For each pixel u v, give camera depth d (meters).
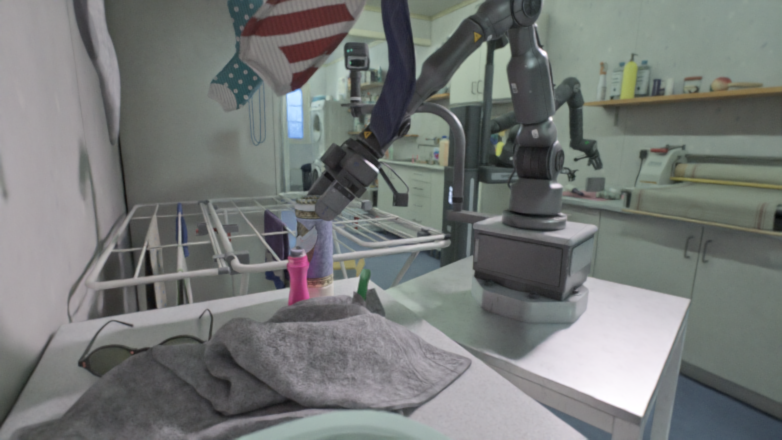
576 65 2.989
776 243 1.626
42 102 0.631
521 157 0.826
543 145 0.798
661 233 2.006
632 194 2.051
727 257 1.773
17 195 0.497
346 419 0.235
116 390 0.389
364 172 0.620
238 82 0.576
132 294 1.509
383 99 0.548
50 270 0.596
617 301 0.907
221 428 0.358
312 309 0.527
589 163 2.379
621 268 2.202
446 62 0.639
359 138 0.640
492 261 0.864
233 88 0.573
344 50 1.002
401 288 0.969
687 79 2.226
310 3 0.309
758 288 1.687
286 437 0.220
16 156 0.506
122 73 1.450
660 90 2.413
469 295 0.931
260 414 0.395
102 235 1.023
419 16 4.455
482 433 0.380
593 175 2.938
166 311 0.634
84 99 0.953
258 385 0.404
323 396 0.389
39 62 0.635
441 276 1.056
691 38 2.331
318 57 0.319
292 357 0.413
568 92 2.053
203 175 1.631
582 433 1.611
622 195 2.594
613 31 2.727
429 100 4.635
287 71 0.311
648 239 2.063
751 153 2.132
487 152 2.267
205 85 1.576
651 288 2.070
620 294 0.948
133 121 1.490
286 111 7.035
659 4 2.465
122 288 1.276
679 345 0.924
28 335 0.493
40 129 0.609
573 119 2.178
